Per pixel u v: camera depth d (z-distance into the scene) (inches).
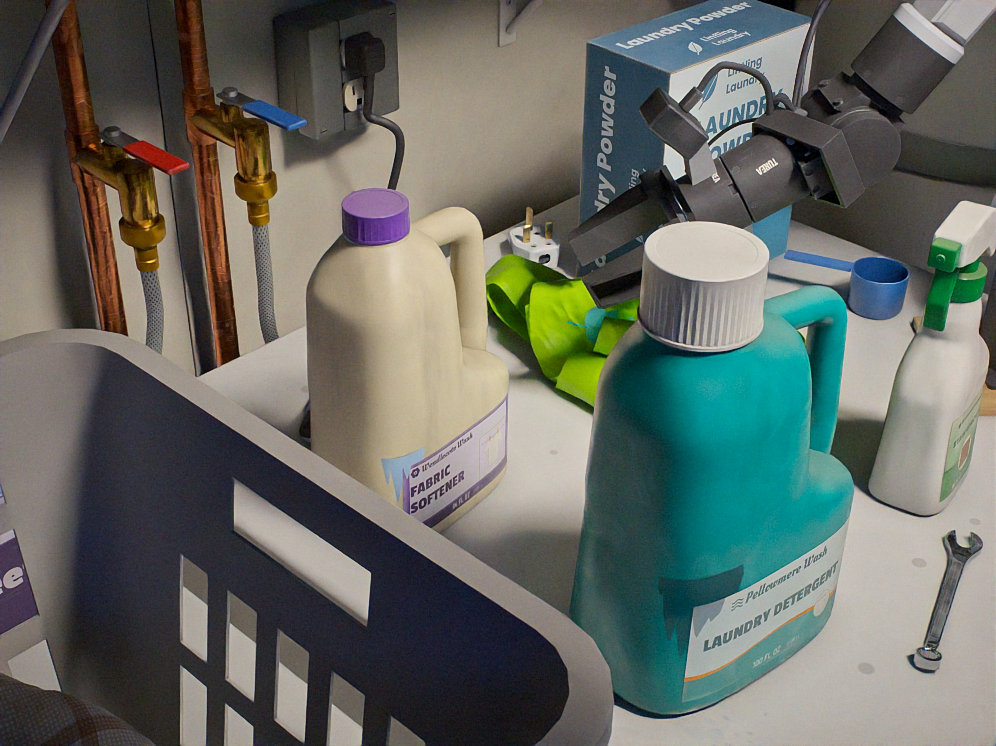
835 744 33.58
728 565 32.24
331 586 38.12
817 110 41.45
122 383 28.86
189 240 50.16
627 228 44.12
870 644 36.39
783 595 34.14
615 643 33.91
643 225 44.13
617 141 47.75
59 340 29.05
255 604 27.66
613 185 48.69
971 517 40.72
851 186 40.99
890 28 40.10
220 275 49.55
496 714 23.36
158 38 45.99
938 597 37.89
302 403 45.27
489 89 58.68
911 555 39.31
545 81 61.12
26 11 42.27
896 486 40.55
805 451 32.48
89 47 44.28
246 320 53.68
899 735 33.84
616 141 47.79
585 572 34.19
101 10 44.08
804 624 35.39
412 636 24.37
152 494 29.27
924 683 35.26
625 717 34.24
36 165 44.52
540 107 61.56
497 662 22.96
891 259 50.42
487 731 23.65
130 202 42.35
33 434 29.45
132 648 31.60
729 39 47.35
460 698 23.92
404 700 25.07
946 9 39.31
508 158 61.31
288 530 40.00
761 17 49.18
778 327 31.37
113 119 45.93
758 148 41.41
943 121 56.24
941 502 40.50
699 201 41.53
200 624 36.81
